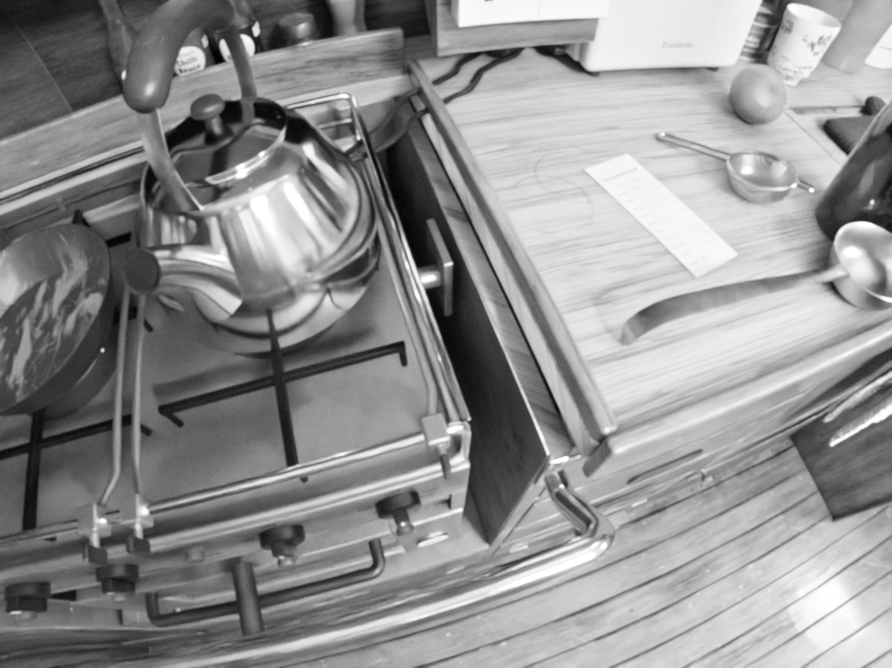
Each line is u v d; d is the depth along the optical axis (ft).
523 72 1.739
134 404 0.977
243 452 1.123
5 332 1.166
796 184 1.228
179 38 0.685
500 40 1.332
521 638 3.198
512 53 1.798
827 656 2.953
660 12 1.485
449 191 1.487
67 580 1.061
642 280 1.184
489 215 1.229
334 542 1.498
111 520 0.797
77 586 1.144
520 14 1.186
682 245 1.247
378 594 3.156
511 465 1.434
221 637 3.146
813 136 1.612
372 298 1.367
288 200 0.948
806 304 1.151
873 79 1.999
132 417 0.962
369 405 1.192
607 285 1.174
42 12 1.303
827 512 3.580
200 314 0.945
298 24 1.503
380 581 2.388
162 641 2.798
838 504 3.464
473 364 1.606
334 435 1.150
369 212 1.168
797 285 1.027
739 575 3.361
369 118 1.836
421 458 1.121
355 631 0.761
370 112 1.814
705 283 1.182
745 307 1.142
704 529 3.580
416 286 1.101
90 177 1.583
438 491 1.245
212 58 1.558
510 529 2.018
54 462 1.086
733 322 1.117
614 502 2.326
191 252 0.833
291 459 1.006
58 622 1.400
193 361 1.257
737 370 1.045
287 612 2.596
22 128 1.576
